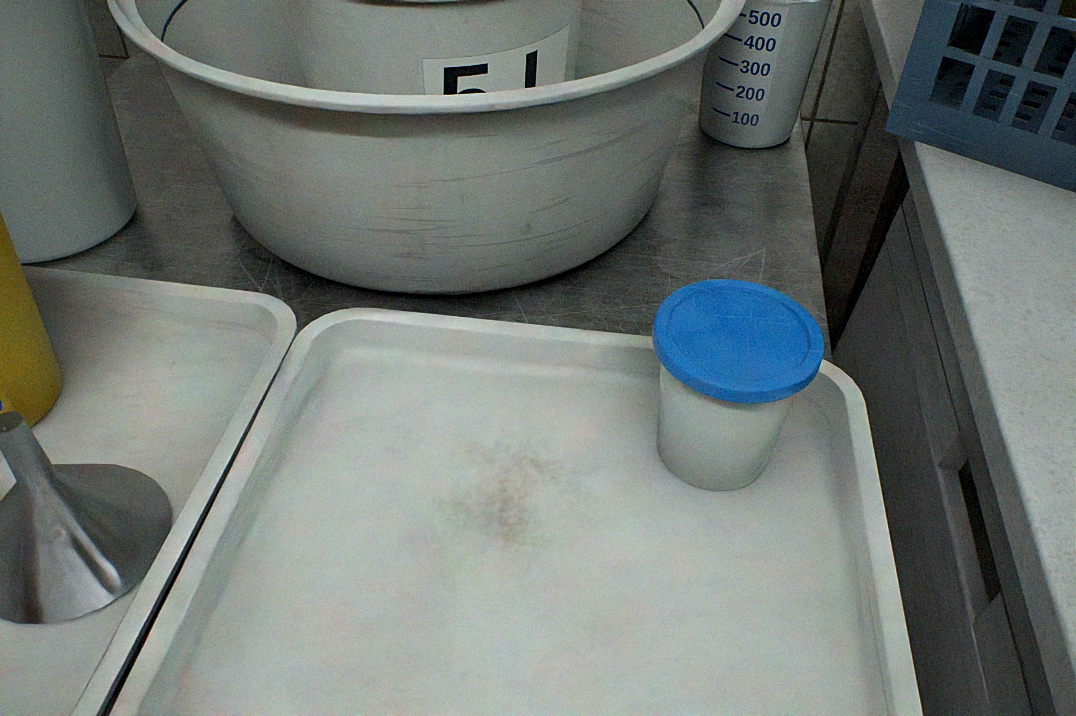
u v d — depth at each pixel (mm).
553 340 490
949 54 590
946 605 512
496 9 516
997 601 457
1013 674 430
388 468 448
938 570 530
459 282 559
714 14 579
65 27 527
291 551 411
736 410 394
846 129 1046
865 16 837
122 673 348
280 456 444
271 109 468
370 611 390
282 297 575
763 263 611
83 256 602
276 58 720
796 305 419
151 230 625
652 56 693
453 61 530
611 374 494
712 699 364
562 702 362
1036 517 397
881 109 895
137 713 335
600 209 557
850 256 1016
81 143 565
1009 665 435
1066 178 588
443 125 459
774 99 686
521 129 472
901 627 366
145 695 339
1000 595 455
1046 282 520
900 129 637
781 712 361
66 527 382
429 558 410
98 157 581
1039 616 378
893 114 634
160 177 674
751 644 382
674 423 423
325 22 533
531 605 394
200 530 394
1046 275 524
